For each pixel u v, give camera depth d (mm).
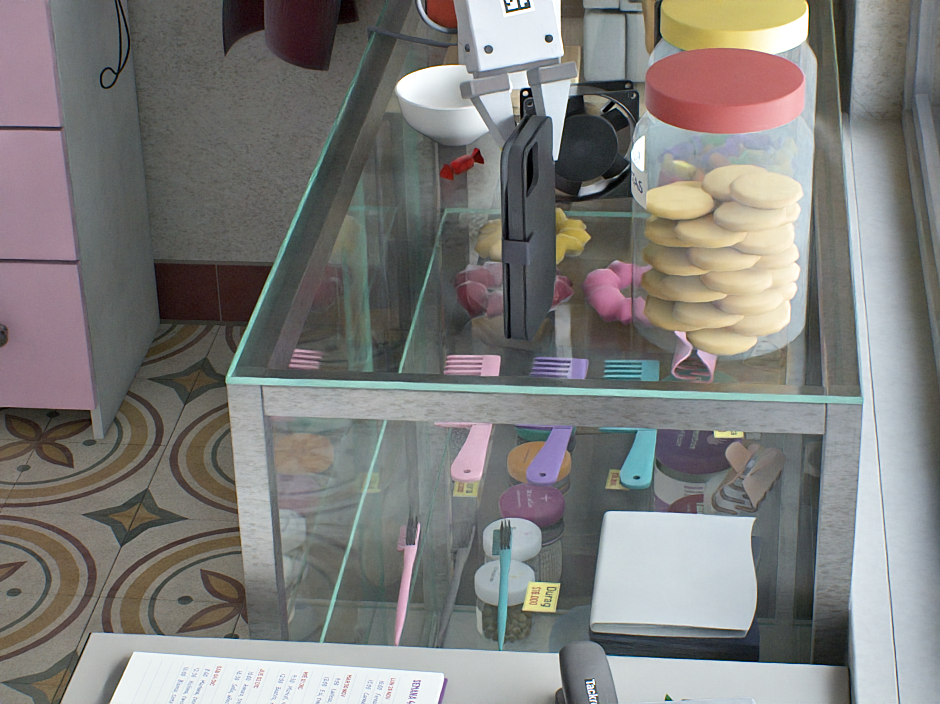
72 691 1585
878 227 2160
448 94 1958
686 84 1516
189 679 1581
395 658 1610
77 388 3367
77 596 3060
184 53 3534
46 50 3109
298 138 3581
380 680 1575
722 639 1715
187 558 3135
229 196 3644
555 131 1598
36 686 2884
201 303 3737
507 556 1856
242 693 1566
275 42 3367
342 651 1619
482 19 1574
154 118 3593
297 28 3339
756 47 1610
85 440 3428
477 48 1574
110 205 3425
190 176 3635
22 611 3032
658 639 1729
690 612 1727
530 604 1801
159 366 3627
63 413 3503
